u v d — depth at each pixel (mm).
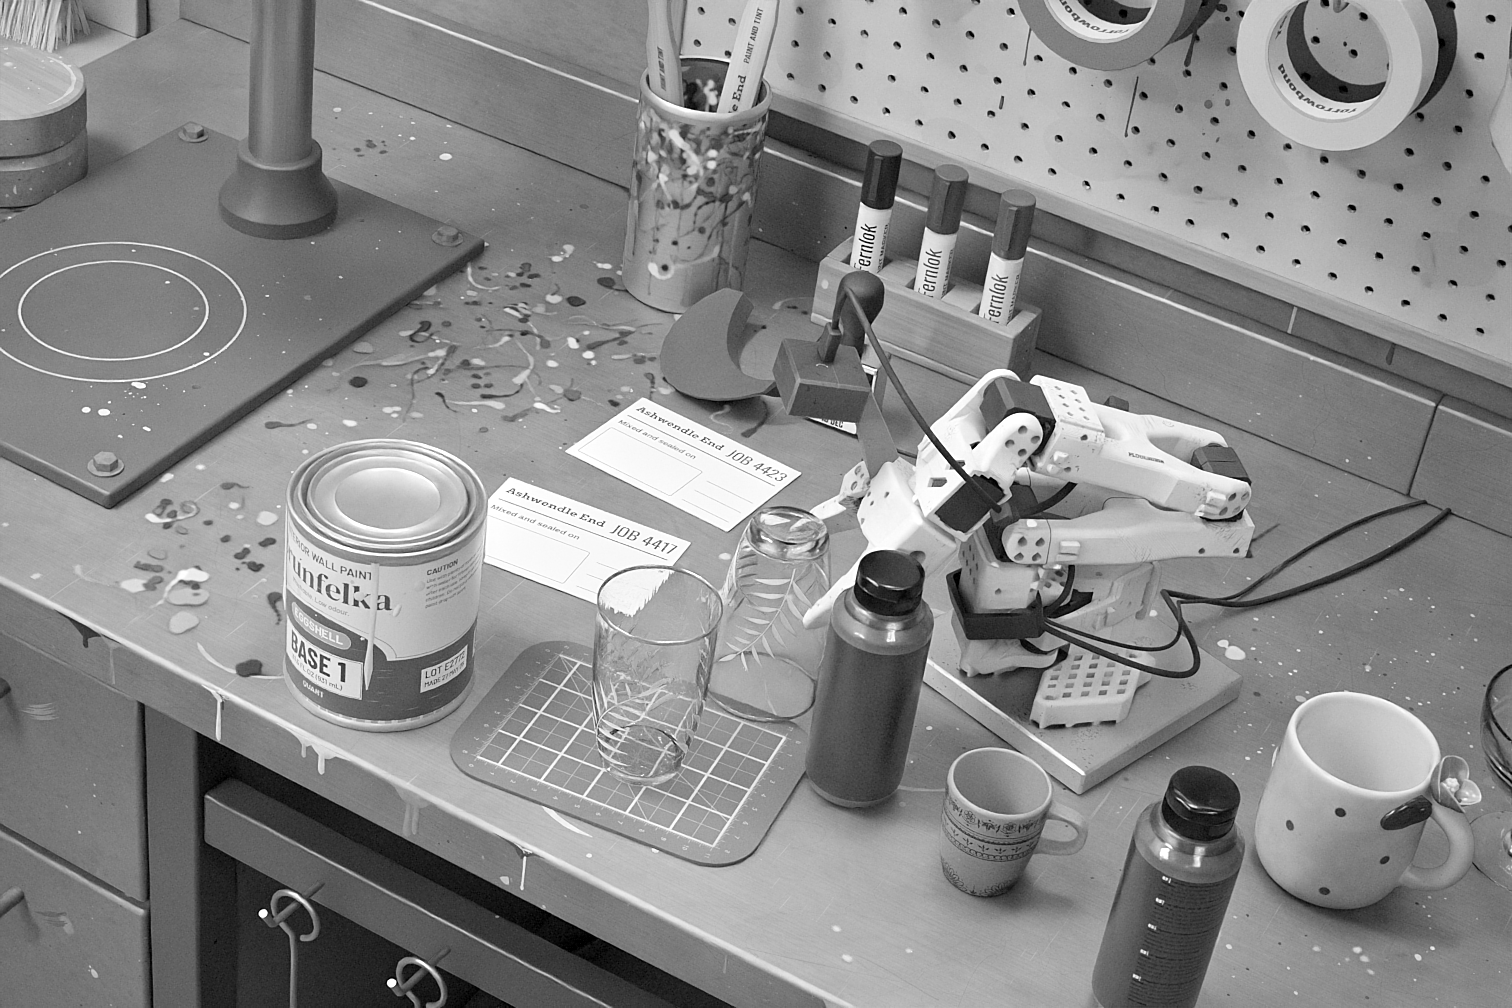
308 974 1779
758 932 1329
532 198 1916
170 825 1566
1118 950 1275
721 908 1340
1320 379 1722
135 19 2129
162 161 1874
